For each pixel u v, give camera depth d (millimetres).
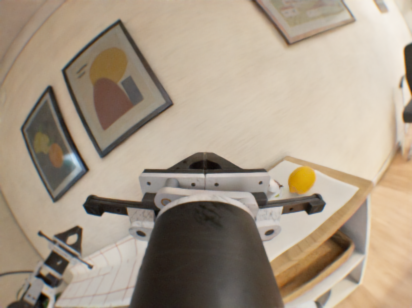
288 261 213
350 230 324
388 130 686
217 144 600
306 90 599
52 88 497
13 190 530
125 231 620
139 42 521
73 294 333
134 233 67
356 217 280
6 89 437
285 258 222
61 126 510
